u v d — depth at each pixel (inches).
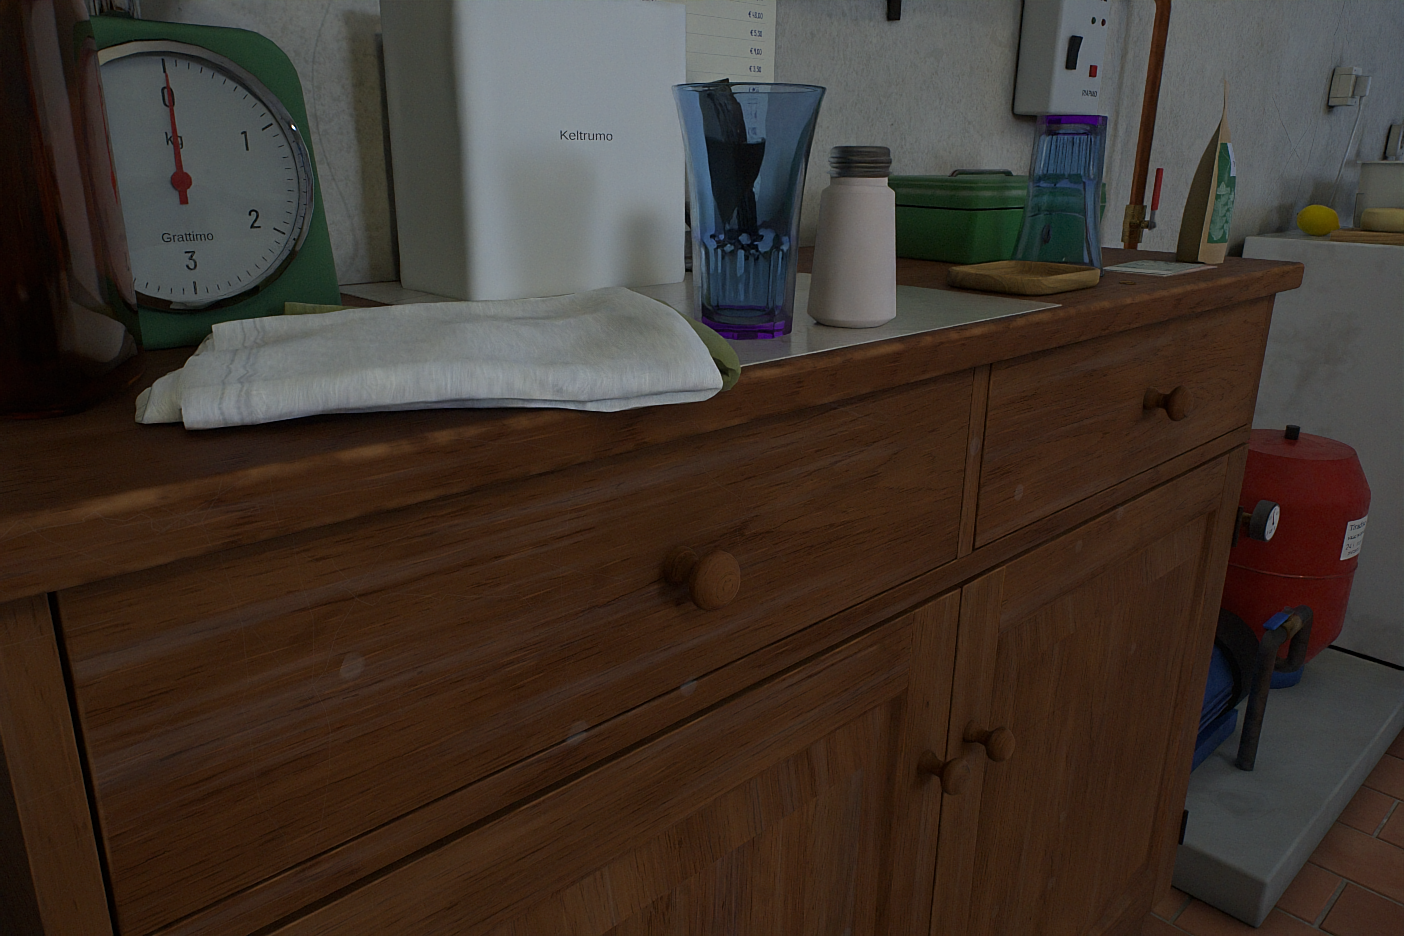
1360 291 76.69
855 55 46.64
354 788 16.78
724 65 40.76
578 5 28.31
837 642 26.24
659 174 31.67
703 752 23.00
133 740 14.12
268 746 15.55
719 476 21.28
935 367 24.71
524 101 27.81
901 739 29.29
